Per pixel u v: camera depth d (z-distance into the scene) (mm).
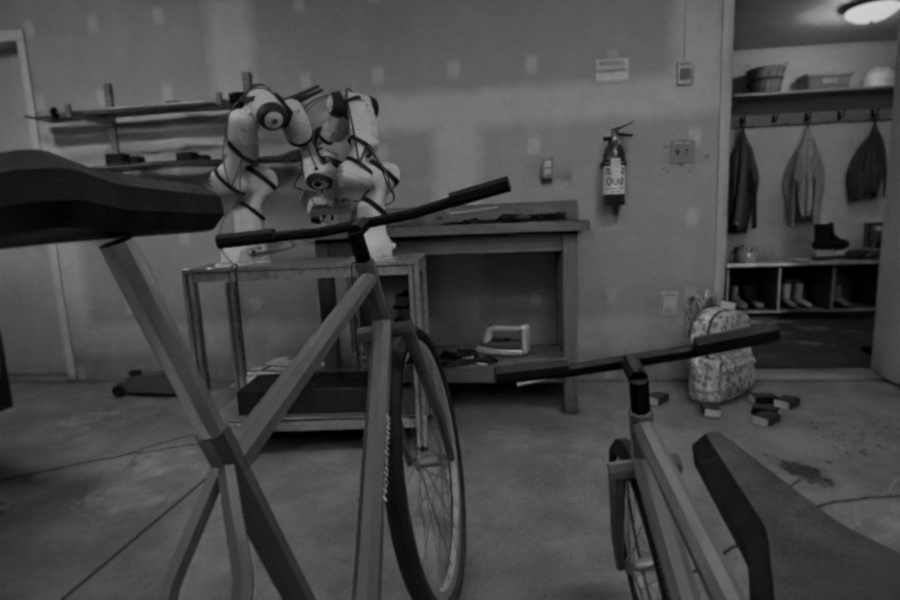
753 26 3785
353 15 2829
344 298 909
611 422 2364
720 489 440
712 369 2508
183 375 461
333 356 2587
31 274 3432
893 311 2687
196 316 2074
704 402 2459
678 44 2662
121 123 3081
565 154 2812
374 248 2087
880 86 4062
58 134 3139
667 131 2733
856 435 2125
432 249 2457
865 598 293
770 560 335
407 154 2912
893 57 4228
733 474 439
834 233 4287
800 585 311
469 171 2886
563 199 2850
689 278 2837
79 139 3128
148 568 1473
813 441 2089
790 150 4429
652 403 2557
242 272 2045
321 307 2554
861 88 4080
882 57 4237
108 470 2089
